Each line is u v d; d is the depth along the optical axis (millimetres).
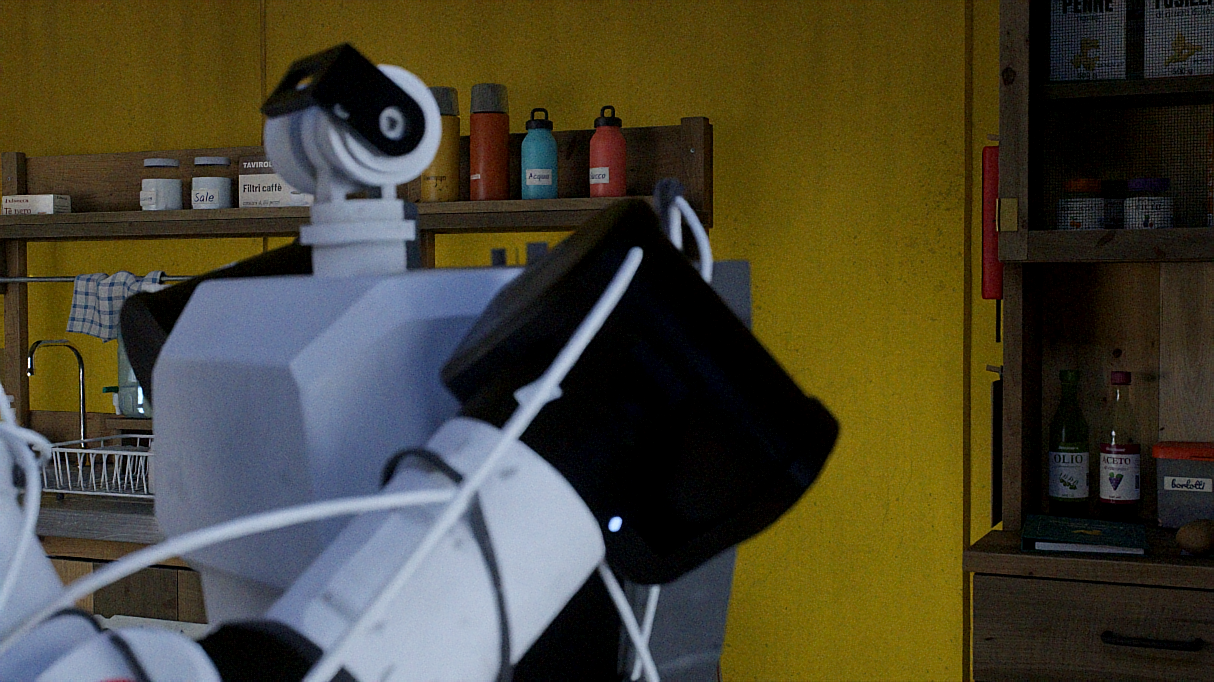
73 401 3613
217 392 838
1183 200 2328
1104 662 2203
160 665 582
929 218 2784
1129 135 2576
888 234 2816
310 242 862
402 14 3215
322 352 767
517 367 682
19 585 659
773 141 2903
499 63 3129
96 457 3467
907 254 2802
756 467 697
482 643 624
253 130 3384
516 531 635
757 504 697
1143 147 2567
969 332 2756
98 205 3442
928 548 2802
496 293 801
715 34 2941
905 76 2794
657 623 900
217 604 882
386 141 822
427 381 760
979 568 2263
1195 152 2319
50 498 2886
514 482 642
